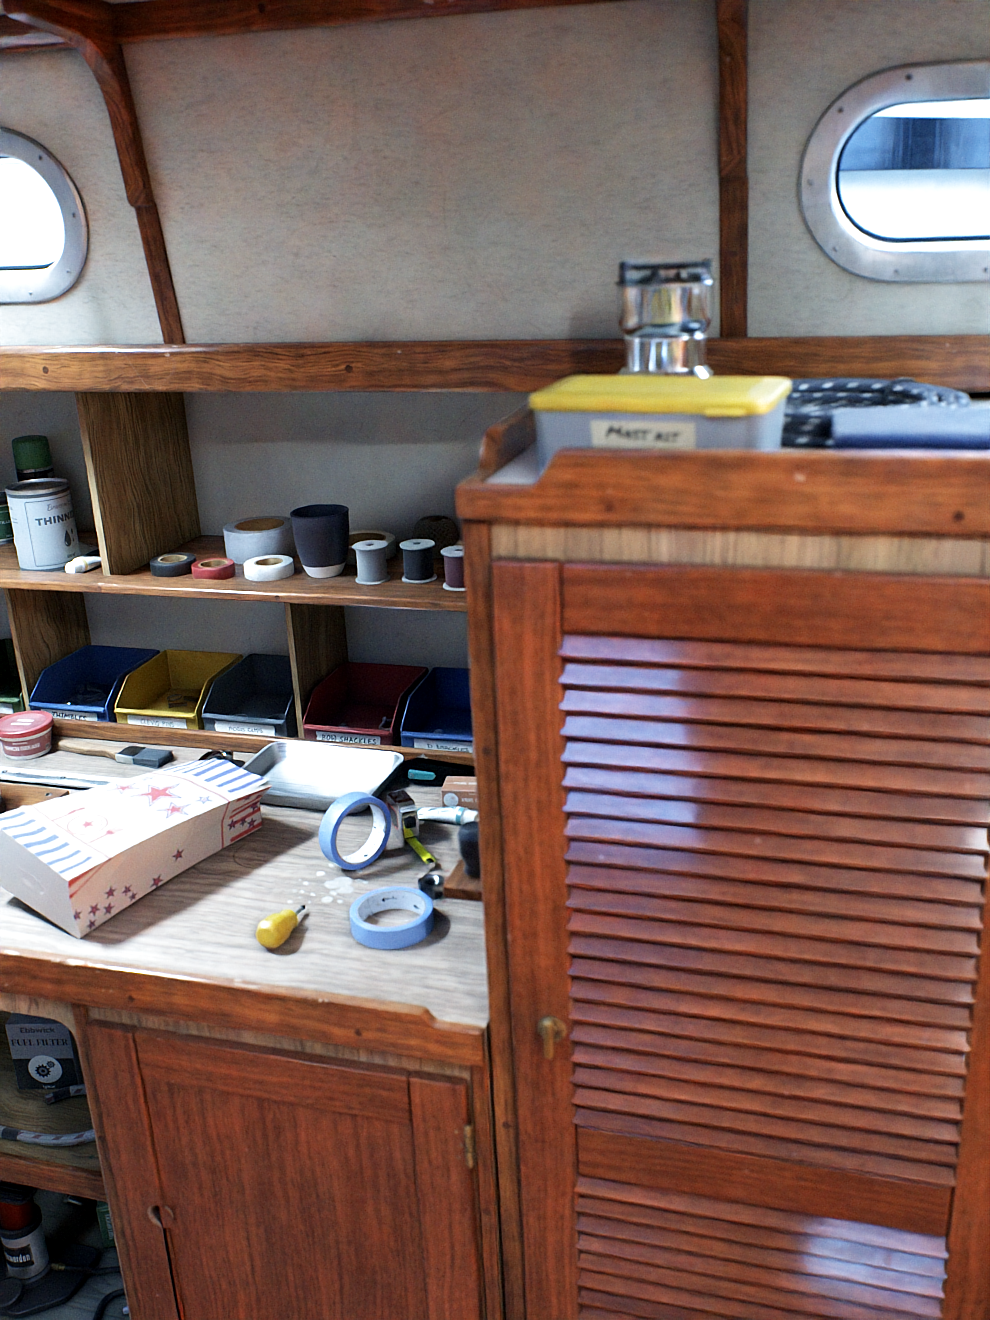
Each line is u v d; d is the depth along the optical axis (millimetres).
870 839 1077
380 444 1960
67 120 1507
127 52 1447
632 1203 1301
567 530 1076
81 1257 1971
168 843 1541
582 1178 1305
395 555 1935
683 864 1140
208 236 1530
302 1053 1361
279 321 1559
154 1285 1546
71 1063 1767
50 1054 1763
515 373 1483
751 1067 1191
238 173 1481
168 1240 1513
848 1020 1152
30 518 1882
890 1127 1173
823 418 1141
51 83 1490
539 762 1142
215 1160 1448
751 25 1262
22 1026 1749
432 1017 1285
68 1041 1754
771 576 1023
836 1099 1177
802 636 1033
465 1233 1369
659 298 1224
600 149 1359
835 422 1066
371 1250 1427
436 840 1649
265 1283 1497
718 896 1139
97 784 1829
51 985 1412
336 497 2013
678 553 1055
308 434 1989
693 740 1094
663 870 1144
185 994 1359
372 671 2062
